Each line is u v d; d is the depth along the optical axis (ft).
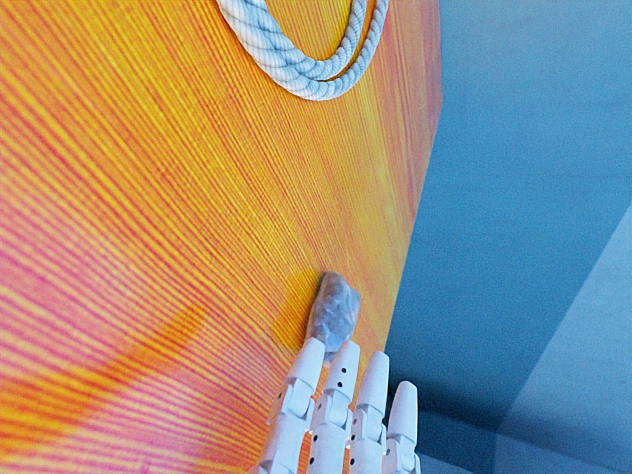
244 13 0.478
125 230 0.389
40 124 0.307
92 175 0.351
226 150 0.524
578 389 6.829
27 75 0.295
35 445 0.327
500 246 4.036
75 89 0.329
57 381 0.339
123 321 0.397
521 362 6.674
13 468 0.313
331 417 0.489
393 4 1.221
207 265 0.511
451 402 11.449
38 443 0.329
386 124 1.282
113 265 0.380
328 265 0.917
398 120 1.435
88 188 0.349
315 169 0.797
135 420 0.424
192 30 0.446
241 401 0.620
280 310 0.714
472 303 5.394
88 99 0.341
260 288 0.641
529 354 6.246
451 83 2.645
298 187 0.733
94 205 0.355
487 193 3.434
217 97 0.497
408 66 1.503
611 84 2.290
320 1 0.744
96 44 0.343
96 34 0.342
